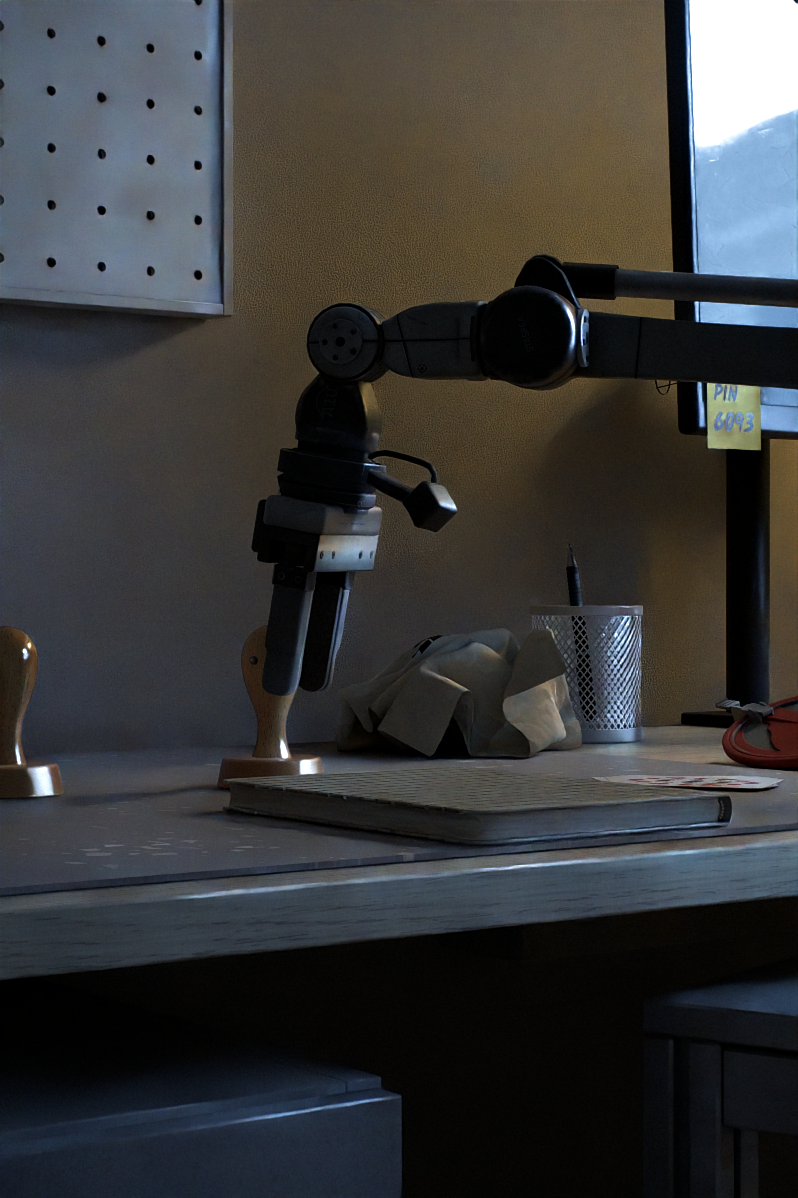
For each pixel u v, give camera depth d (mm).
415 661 1592
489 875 973
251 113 1731
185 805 1206
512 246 1871
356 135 1784
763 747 1485
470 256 1847
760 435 1665
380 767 1453
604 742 1716
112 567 1668
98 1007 1164
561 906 995
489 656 1558
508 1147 1877
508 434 1871
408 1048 1820
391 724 1531
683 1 1643
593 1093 1927
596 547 1924
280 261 1746
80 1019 1132
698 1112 1091
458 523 1843
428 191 1824
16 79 1593
